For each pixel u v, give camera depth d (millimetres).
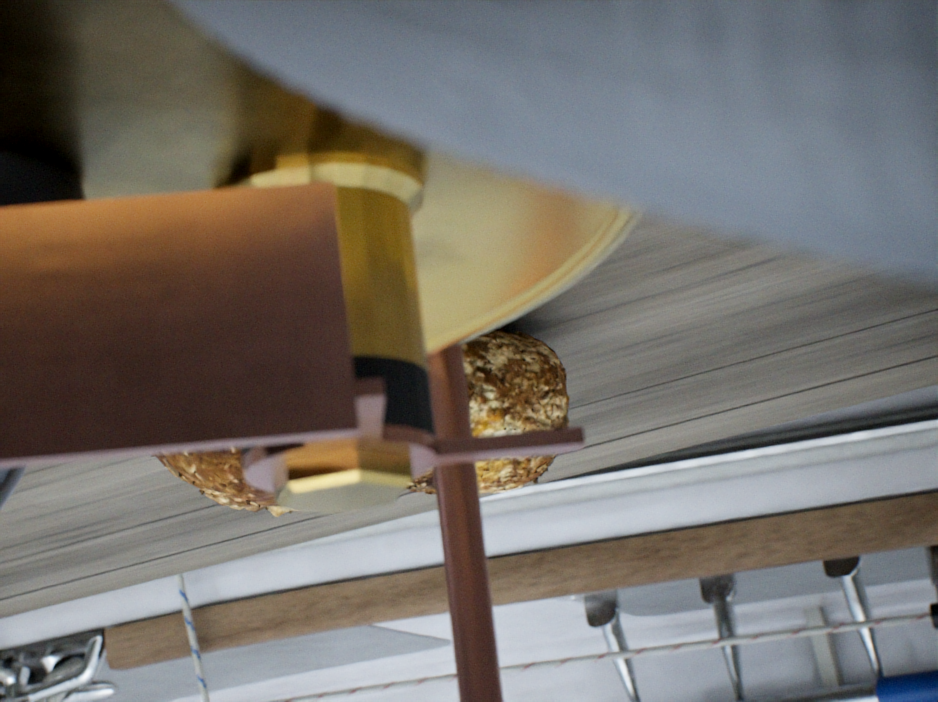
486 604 136
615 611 2383
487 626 135
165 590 2446
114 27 91
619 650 2385
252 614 2382
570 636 2777
